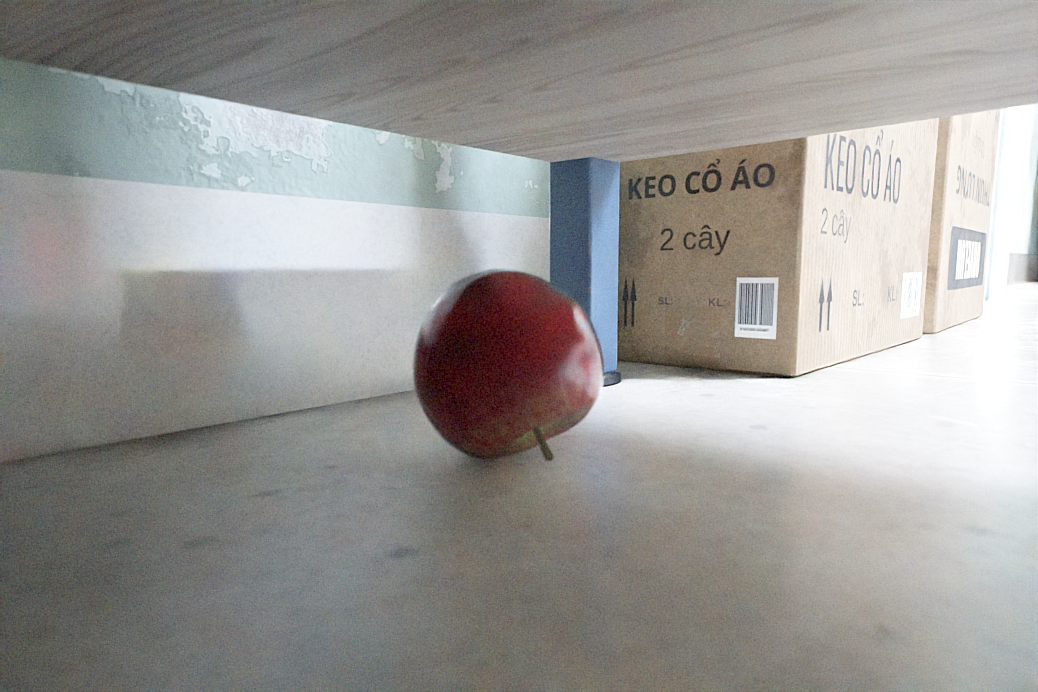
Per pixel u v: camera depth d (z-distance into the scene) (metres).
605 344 0.463
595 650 0.145
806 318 0.498
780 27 0.206
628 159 0.446
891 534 0.208
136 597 0.171
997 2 0.192
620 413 0.379
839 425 0.349
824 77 0.261
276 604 0.166
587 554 0.193
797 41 0.219
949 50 0.232
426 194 0.452
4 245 0.285
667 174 0.543
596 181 0.441
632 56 0.231
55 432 0.303
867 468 0.275
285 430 0.345
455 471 0.272
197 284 0.343
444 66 0.240
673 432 0.335
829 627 0.154
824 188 0.503
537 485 0.254
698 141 0.386
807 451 0.300
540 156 0.431
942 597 0.169
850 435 0.328
